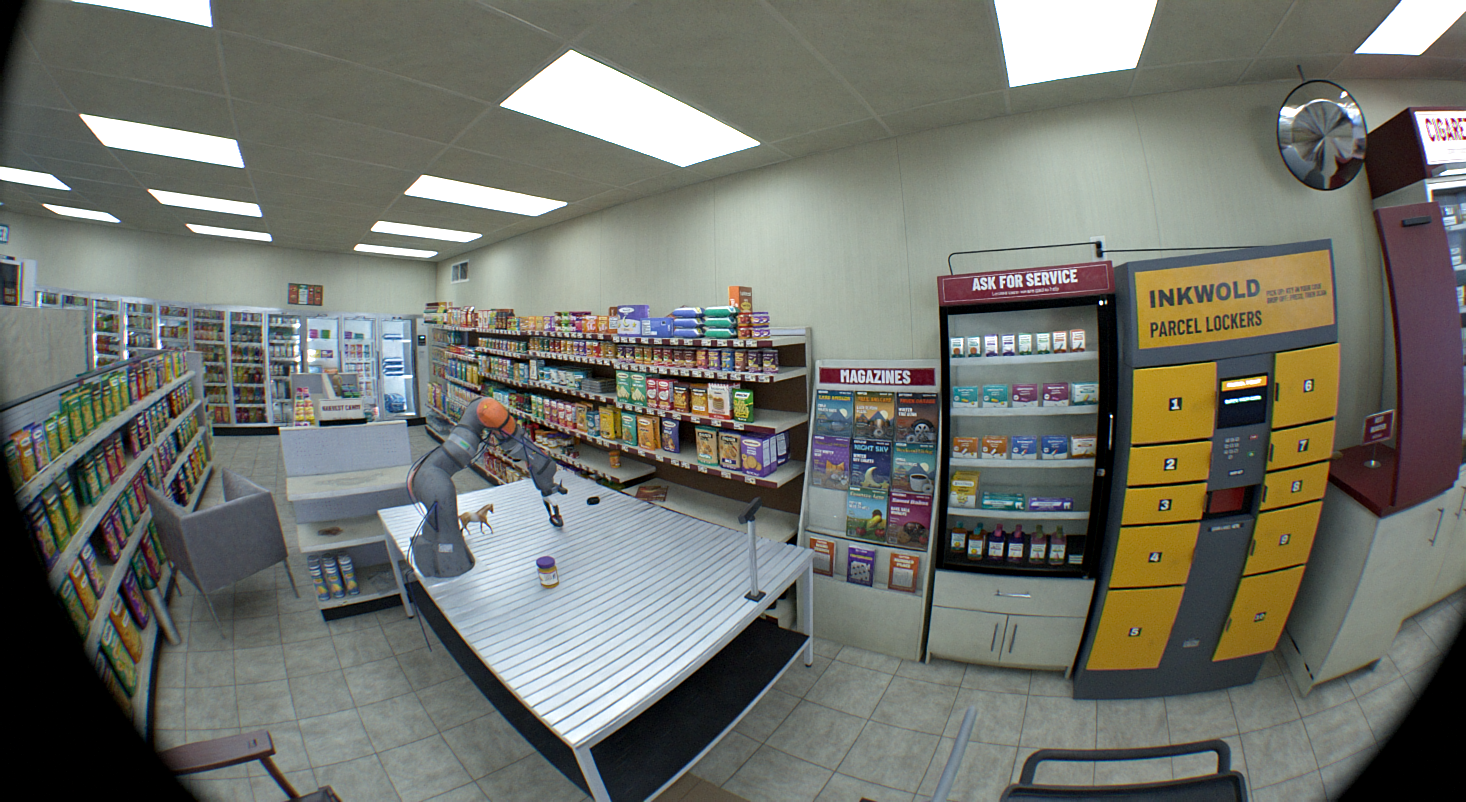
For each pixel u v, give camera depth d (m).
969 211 1.992
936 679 1.375
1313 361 0.740
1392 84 0.608
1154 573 0.958
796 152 2.463
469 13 1.035
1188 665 0.759
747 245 2.683
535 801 0.643
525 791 0.676
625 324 2.683
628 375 2.636
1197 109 1.378
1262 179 1.189
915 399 1.928
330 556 1.365
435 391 5.008
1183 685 0.733
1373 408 0.691
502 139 1.981
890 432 1.966
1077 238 1.703
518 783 0.704
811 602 1.645
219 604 0.702
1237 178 1.267
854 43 1.398
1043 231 1.792
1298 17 0.694
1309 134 0.894
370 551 1.710
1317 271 0.766
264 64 0.876
